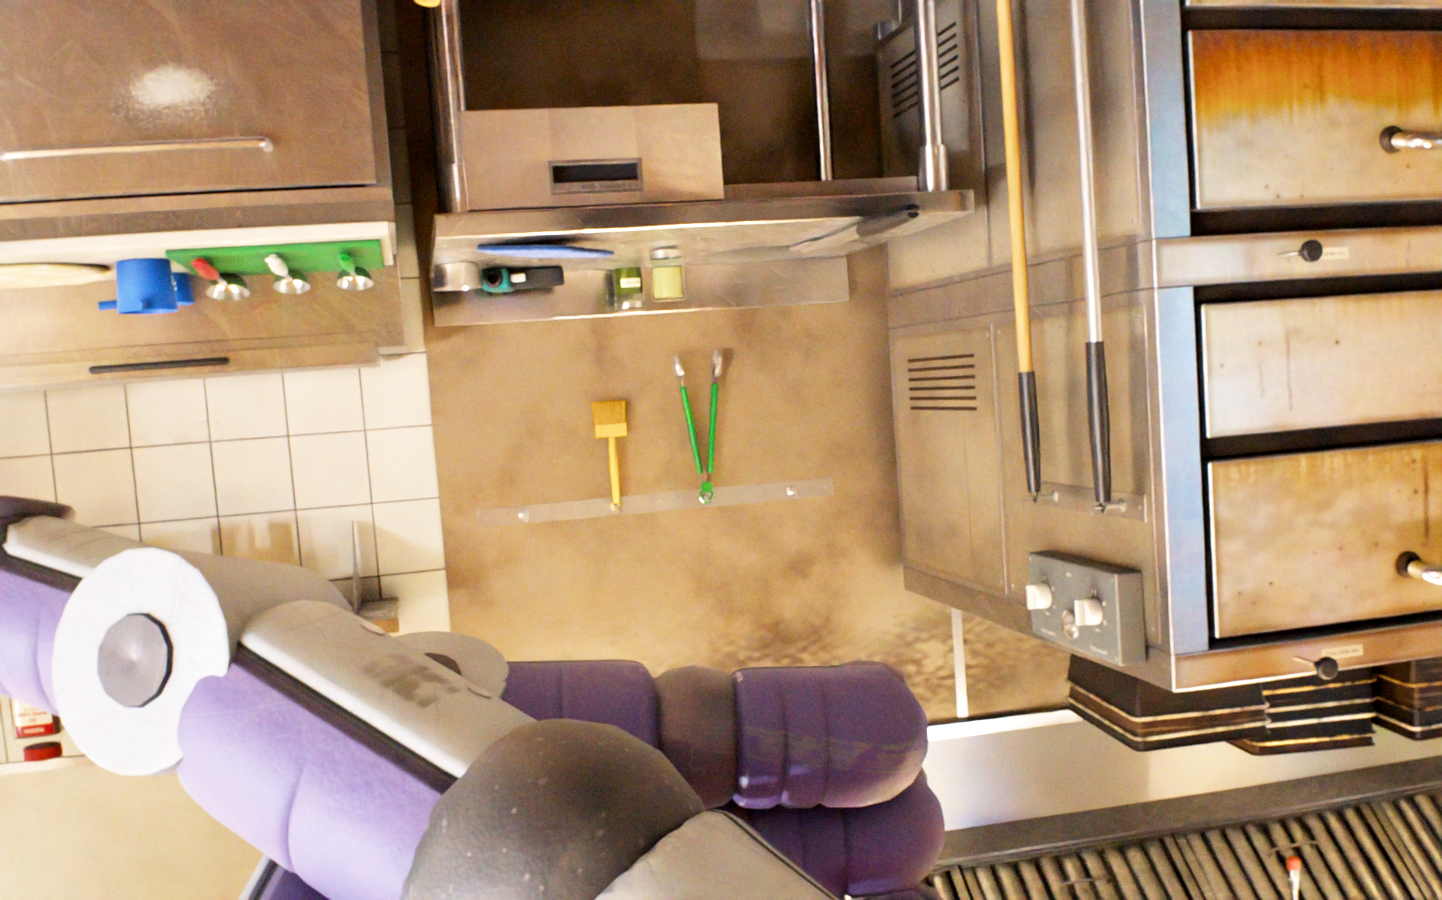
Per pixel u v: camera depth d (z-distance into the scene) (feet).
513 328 9.717
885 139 9.755
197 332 8.047
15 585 0.392
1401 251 6.741
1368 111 6.640
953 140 8.594
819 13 9.743
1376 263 6.715
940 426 9.203
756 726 0.471
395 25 9.431
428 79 9.235
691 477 10.061
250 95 6.547
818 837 0.507
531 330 9.745
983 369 8.443
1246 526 6.636
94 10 6.371
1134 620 6.811
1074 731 10.701
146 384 9.234
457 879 0.320
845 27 10.094
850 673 0.490
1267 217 6.762
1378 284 6.853
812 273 10.037
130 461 9.242
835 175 10.149
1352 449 6.741
